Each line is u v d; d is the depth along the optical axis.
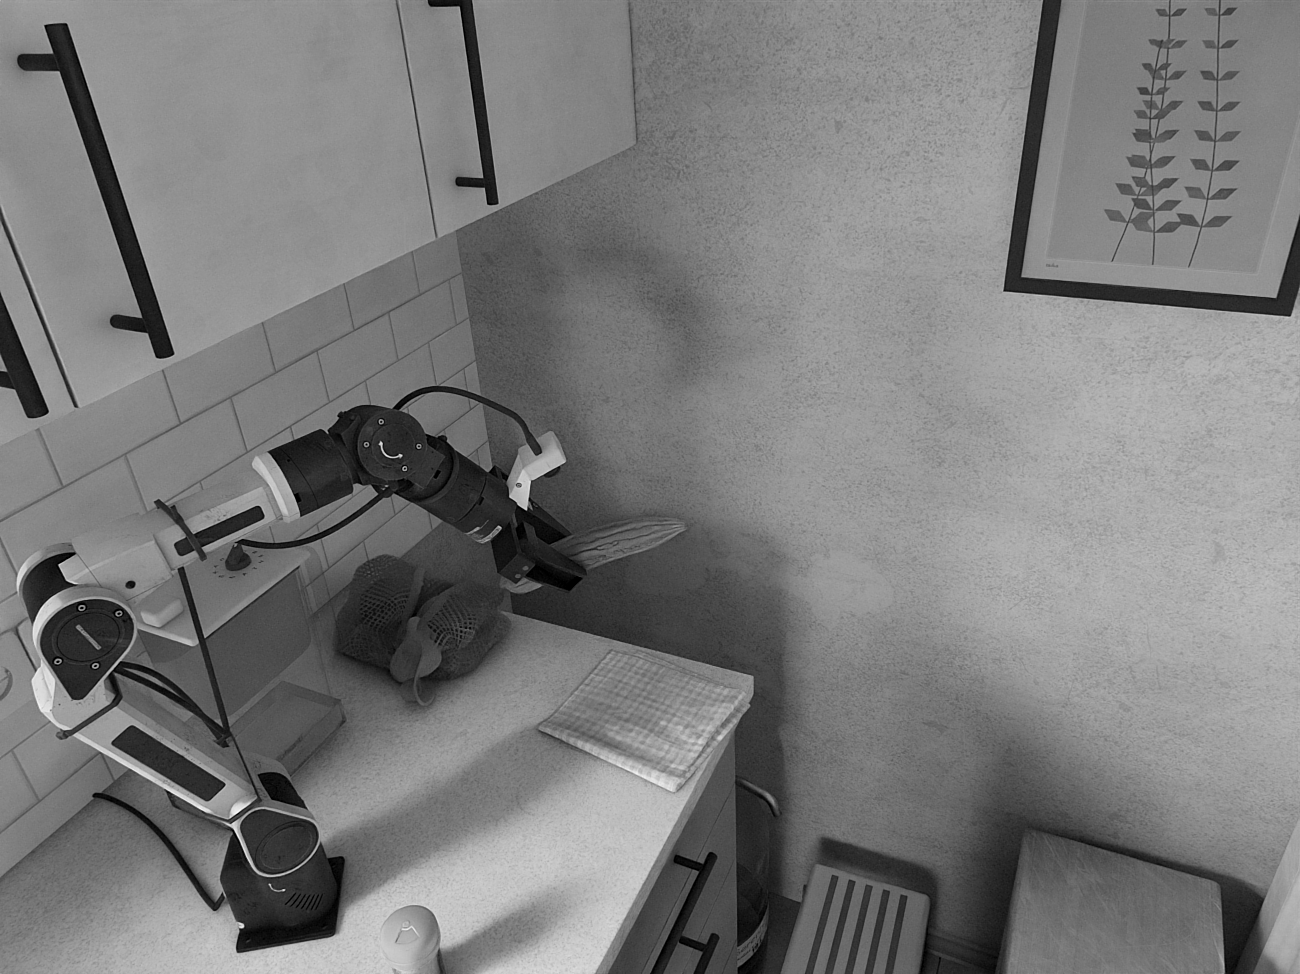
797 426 1.404
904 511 1.398
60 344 0.613
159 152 0.653
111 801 1.061
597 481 1.617
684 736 1.099
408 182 0.888
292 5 0.733
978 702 1.507
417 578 1.291
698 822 1.149
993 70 1.078
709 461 1.500
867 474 1.394
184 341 0.697
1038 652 1.417
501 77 0.990
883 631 1.518
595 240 1.396
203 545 0.721
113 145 0.623
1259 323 1.088
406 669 1.191
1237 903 1.484
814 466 1.425
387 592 1.248
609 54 1.183
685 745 1.087
